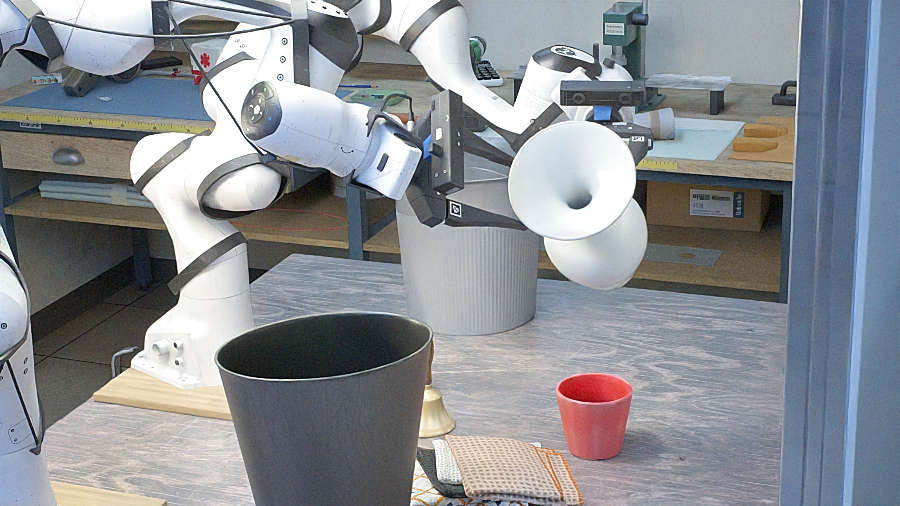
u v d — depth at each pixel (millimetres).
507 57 4644
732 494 2164
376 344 2034
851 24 909
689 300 2857
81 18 1802
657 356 2620
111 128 4247
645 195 4424
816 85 927
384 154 1828
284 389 1838
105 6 1809
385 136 1833
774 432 2340
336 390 1844
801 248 961
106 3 1811
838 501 1005
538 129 2480
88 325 5008
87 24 1804
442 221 1899
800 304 973
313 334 2028
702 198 4139
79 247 5063
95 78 4500
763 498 2150
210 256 2466
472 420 2409
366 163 1840
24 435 2006
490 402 2469
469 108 2549
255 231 4250
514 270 2710
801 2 916
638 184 4334
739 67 4403
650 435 2343
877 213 982
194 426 2418
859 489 1037
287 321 2010
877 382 1089
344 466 1884
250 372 1986
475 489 2115
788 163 3645
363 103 4255
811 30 918
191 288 2495
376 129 1838
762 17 4336
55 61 1822
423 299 2738
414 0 2528
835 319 968
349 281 3002
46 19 1780
